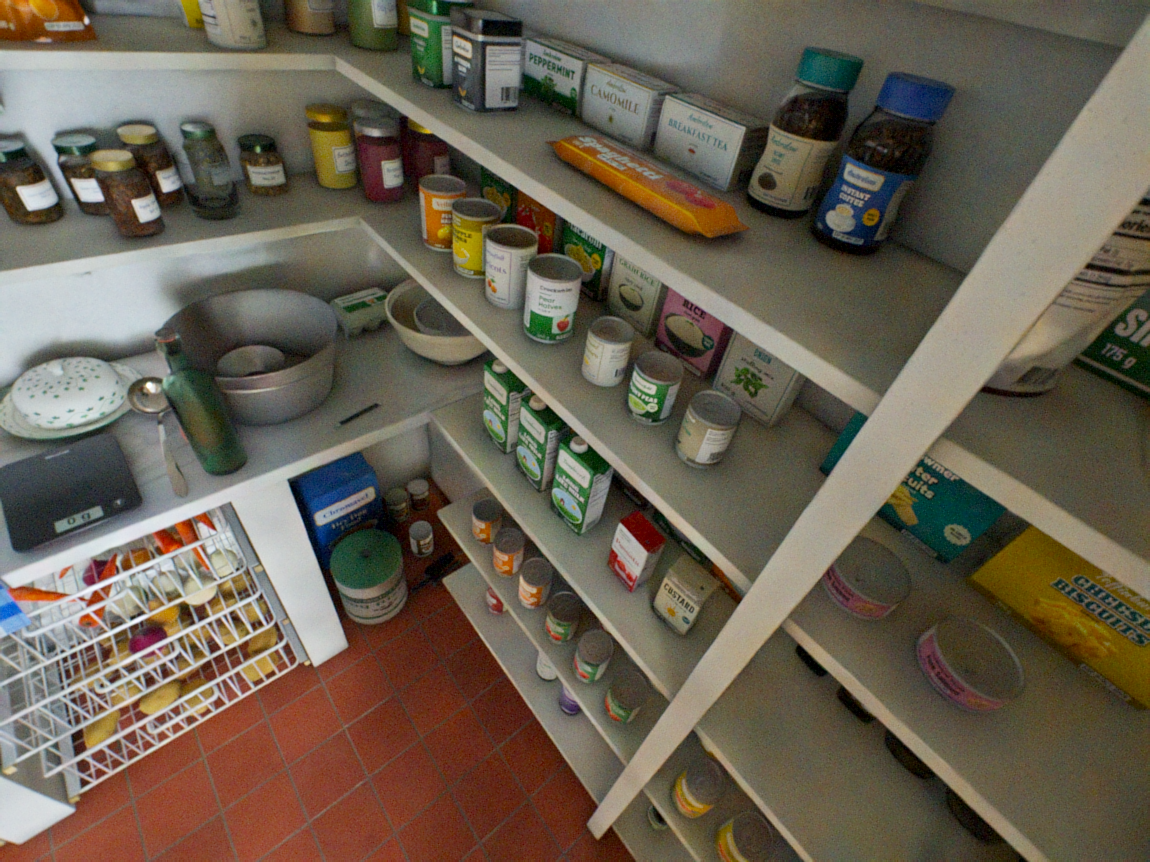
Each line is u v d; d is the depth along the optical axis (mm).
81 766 1348
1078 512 347
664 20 784
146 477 983
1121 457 398
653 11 792
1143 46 239
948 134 583
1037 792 484
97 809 1294
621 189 609
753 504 685
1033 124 529
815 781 781
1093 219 271
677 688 848
